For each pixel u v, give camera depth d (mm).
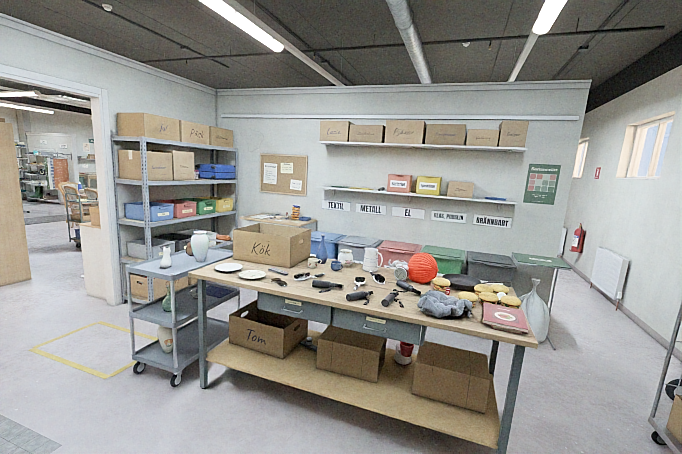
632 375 2946
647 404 2564
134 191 3747
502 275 3285
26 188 10954
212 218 4990
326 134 3983
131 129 3374
